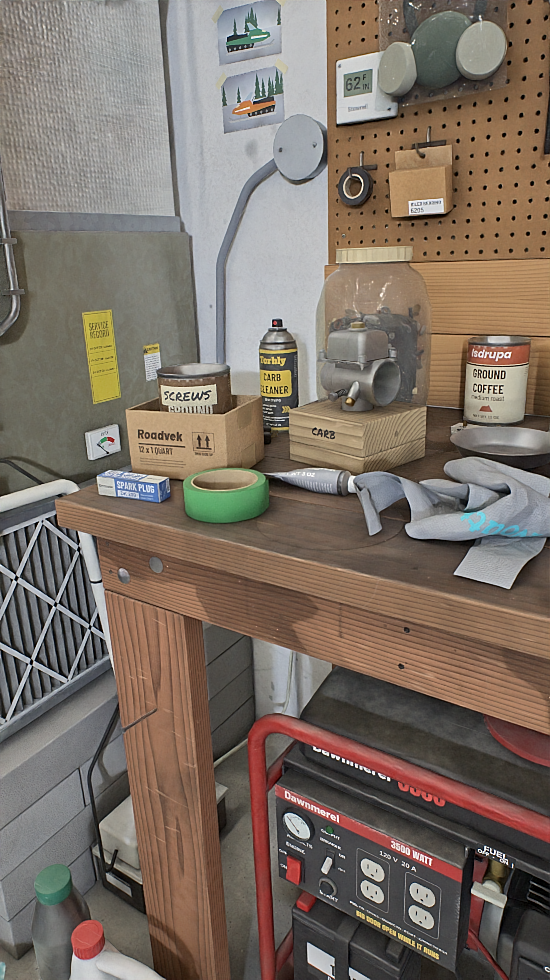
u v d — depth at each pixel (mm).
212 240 1487
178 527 752
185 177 1478
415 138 1164
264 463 974
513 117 1072
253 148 1367
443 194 1123
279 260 1409
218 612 782
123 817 1352
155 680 887
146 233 1366
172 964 1086
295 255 1385
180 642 835
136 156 1339
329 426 907
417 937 888
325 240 1339
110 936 1298
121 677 928
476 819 813
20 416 1183
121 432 1393
